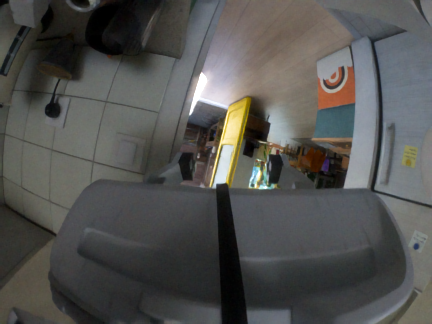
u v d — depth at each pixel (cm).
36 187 28.4
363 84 66.8
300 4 62.9
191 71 36.9
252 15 88.6
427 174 6.8
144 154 36.0
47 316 15.0
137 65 32.8
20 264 13.6
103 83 31.3
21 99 23.3
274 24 91.3
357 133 72.4
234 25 105.1
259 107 296.0
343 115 93.5
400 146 46.5
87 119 31.4
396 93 46.7
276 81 181.5
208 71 203.3
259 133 335.5
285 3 67.1
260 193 7.8
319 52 101.7
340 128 95.8
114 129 33.5
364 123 67.6
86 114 31.1
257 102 273.6
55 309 20.3
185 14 20.0
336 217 6.1
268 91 217.2
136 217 7.0
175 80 36.3
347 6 15.9
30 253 18.6
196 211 7.2
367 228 5.2
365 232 5.1
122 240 6.2
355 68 71.6
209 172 654.6
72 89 29.0
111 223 6.7
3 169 22.9
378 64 55.9
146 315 5.1
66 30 19.3
